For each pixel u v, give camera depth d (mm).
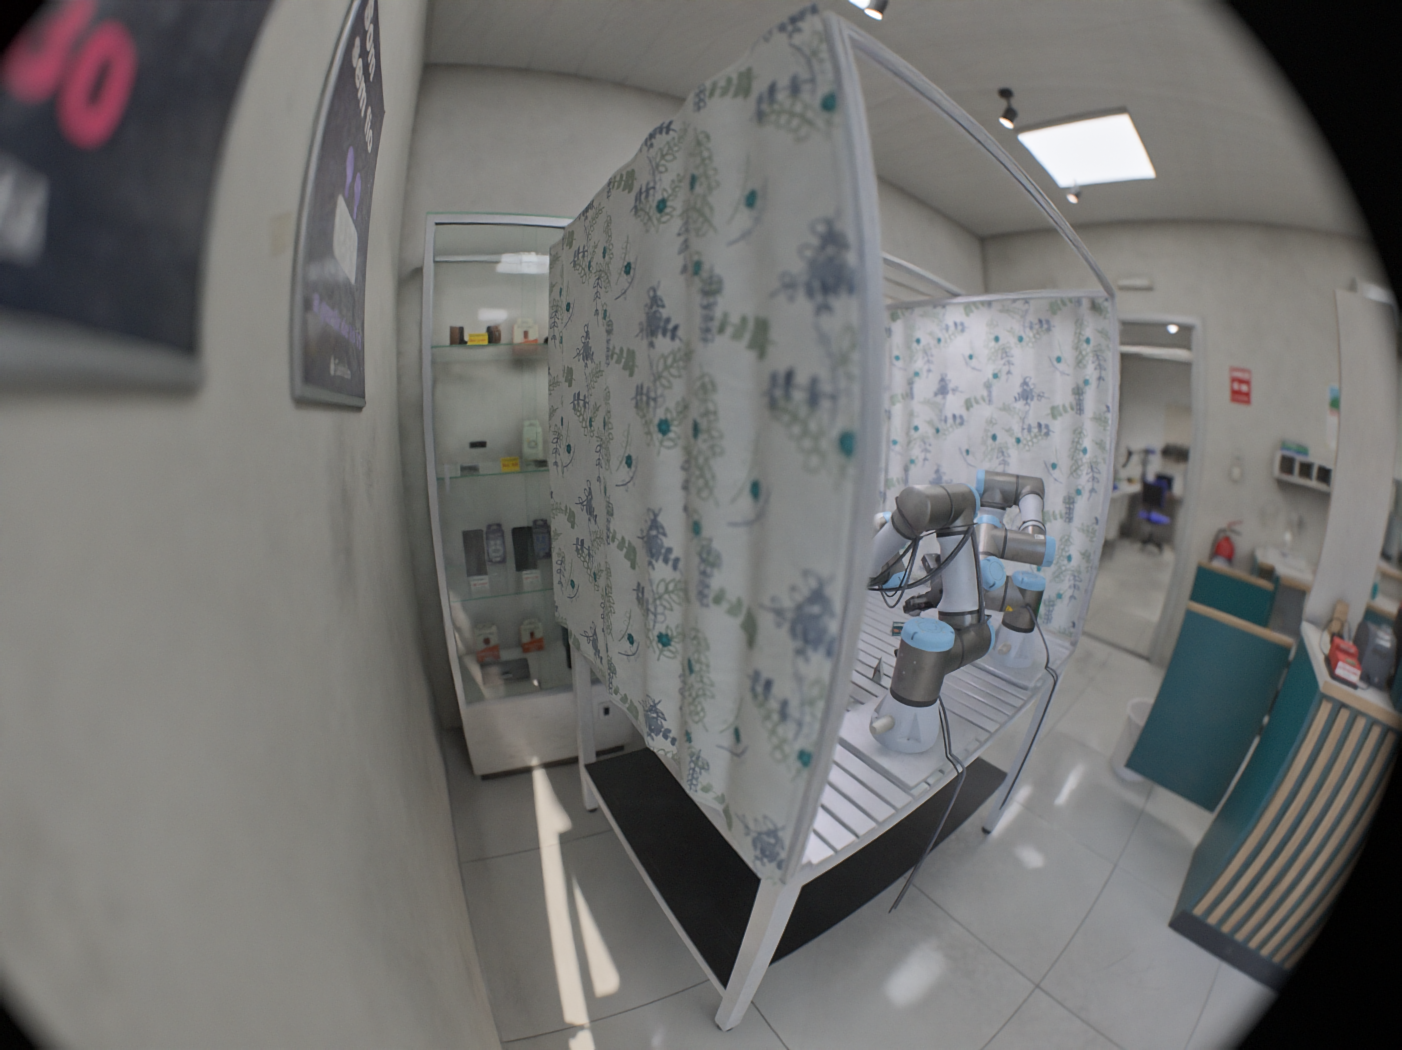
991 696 789
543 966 851
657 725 725
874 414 342
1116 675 1748
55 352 67
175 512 168
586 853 1246
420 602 1681
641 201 580
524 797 1476
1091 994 405
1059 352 910
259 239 245
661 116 1568
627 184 621
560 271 979
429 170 1315
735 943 747
